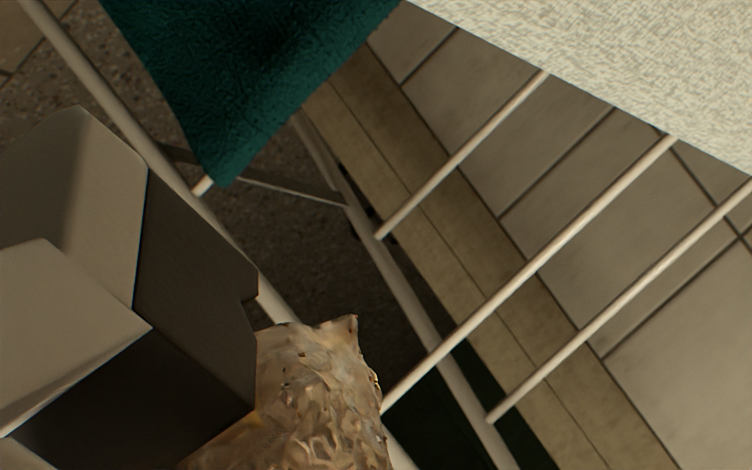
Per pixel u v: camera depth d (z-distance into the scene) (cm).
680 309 128.9
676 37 26.4
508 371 134.5
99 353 8.1
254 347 9.7
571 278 132.7
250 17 101.8
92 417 9.2
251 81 101.1
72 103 164.7
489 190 135.6
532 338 133.8
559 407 132.7
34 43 154.0
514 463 115.8
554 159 133.3
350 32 99.1
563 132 132.9
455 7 22.2
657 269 111.9
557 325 132.8
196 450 9.5
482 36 23.4
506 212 135.0
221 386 9.2
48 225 8.8
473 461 270.1
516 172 134.6
